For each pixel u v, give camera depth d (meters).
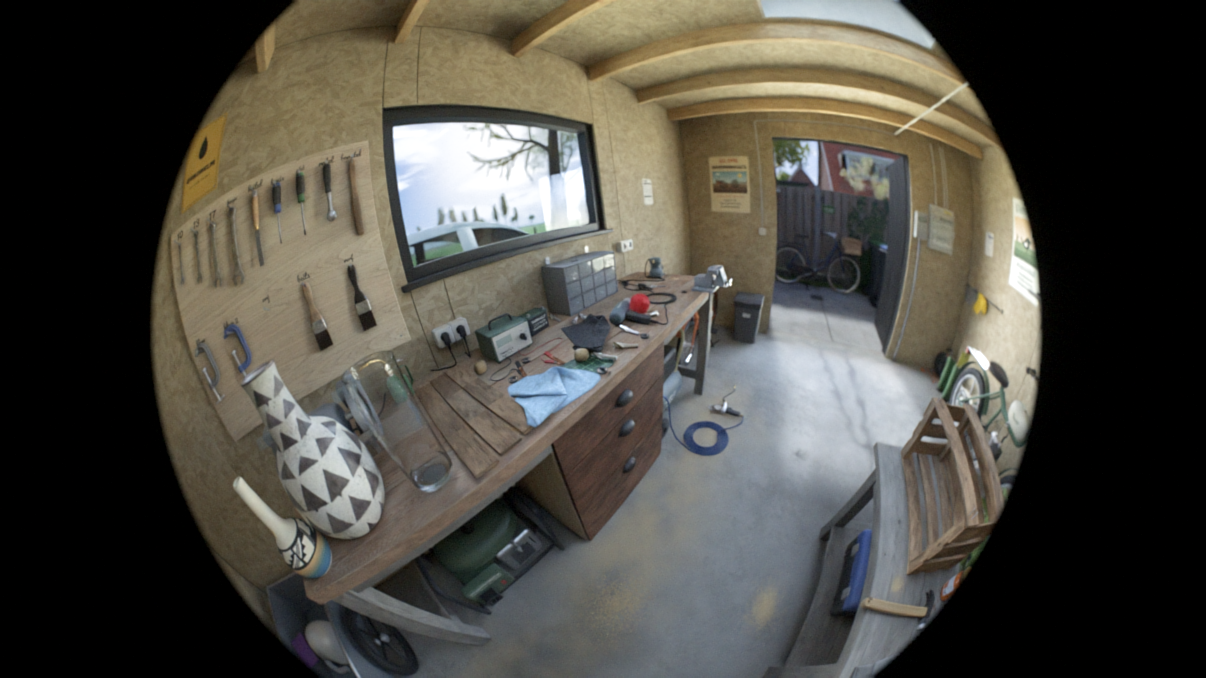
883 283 2.010
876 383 1.460
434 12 0.368
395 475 0.459
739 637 0.432
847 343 2.097
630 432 0.956
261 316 0.353
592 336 1.004
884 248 2.227
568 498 0.804
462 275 0.960
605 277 1.414
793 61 0.739
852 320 2.508
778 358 2.149
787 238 3.963
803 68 0.769
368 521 0.288
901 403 1.150
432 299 0.879
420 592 0.662
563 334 1.085
